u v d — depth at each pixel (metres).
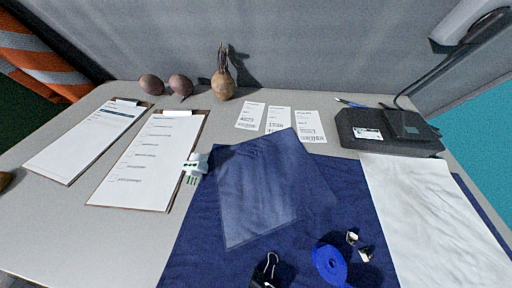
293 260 0.202
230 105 0.421
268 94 0.442
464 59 0.298
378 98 0.399
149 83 0.416
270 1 0.266
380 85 0.388
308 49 0.333
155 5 0.304
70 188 0.292
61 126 0.412
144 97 0.475
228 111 0.406
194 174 0.262
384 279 0.186
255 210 0.243
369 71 0.357
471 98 0.358
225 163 0.302
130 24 0.350
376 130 0.275
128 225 0.244
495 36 0.257
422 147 0.251
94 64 0.504
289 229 0.225
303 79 0.413
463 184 0.249
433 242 0.204
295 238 0.218
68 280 0.205
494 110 0.318
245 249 0.213
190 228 0.235
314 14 0.272
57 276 0.209
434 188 0.247
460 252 0.196
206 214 0.246
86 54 0.467
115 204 0.263
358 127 0.283
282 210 0.241
